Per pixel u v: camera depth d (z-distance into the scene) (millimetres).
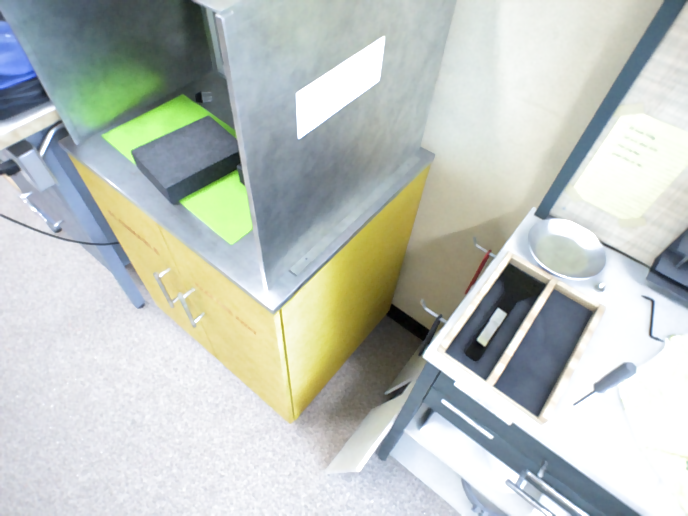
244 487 1399
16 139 1017
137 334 1687
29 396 1536
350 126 741
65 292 1781
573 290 822
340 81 643
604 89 764
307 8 509
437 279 1415
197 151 964
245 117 519
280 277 844
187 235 894
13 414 1499
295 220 767
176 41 1098
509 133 931
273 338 927
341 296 1105
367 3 594
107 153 1024
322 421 1527
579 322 801
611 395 736
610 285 866
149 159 943
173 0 1035
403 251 1365
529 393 720
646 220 819
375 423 1304
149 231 1033
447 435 1095
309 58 560
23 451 1434
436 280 1422
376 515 1369
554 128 863
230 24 431
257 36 472
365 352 1683
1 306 1733
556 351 765
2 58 966
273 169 630
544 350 765
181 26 1087
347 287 1104
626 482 659
